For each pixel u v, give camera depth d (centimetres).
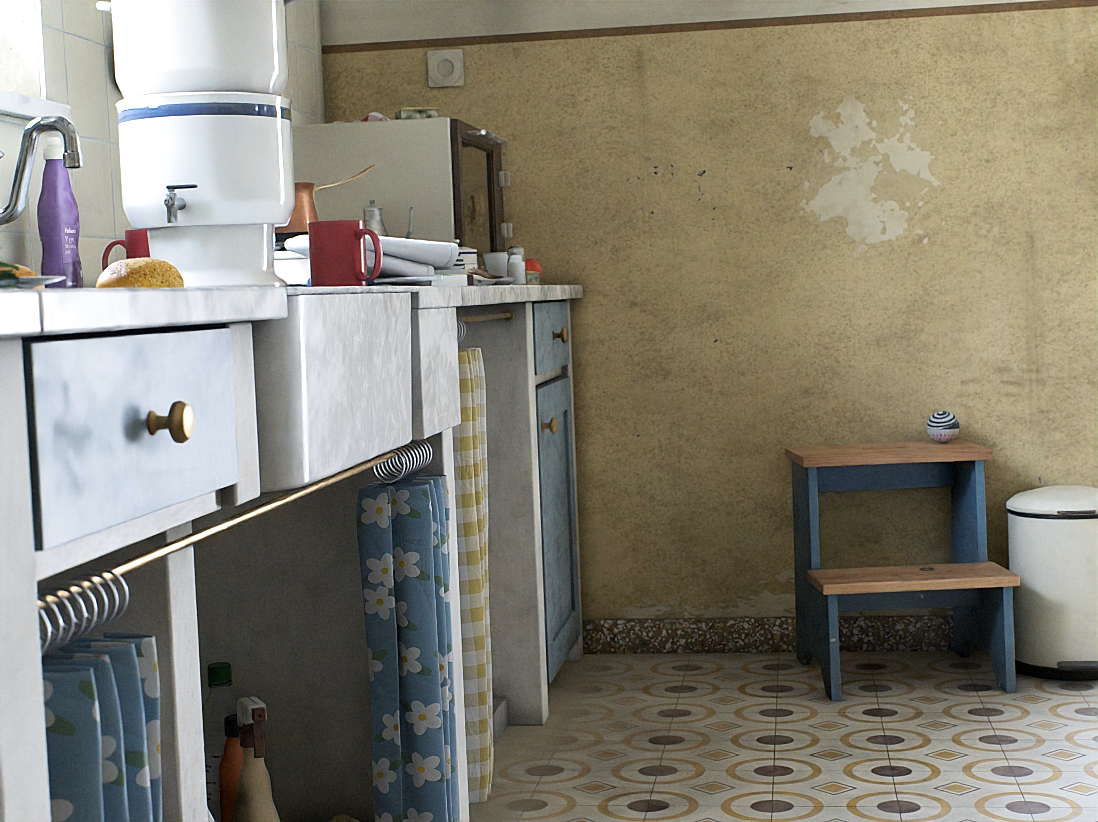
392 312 204.9
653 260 387.0
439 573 234.4
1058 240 373.9
